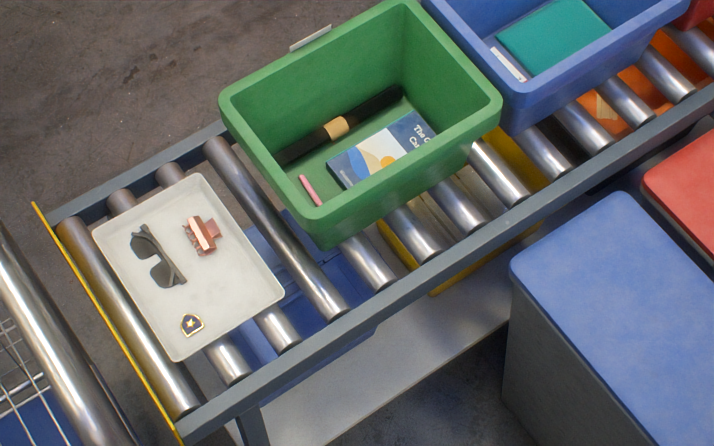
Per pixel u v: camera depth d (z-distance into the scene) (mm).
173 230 1941
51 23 3185
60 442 2404
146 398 2630
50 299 2160
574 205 2568
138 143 2983
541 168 2024
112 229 1933
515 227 1969
